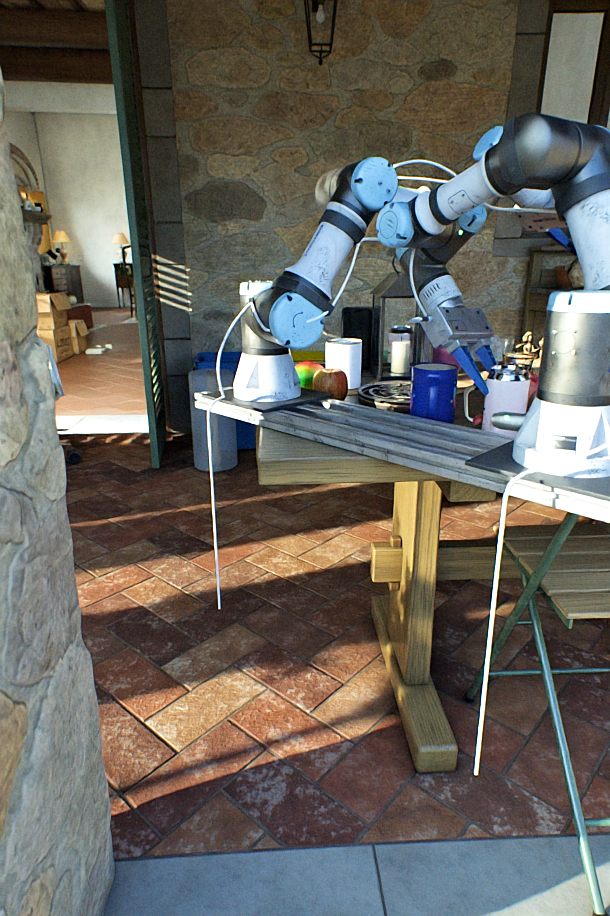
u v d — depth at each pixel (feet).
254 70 10.313
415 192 3.546
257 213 11.032
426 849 3.645
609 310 2.134
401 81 10.497
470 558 4.661
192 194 10.868
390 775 4.152
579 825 3.429
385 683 5.032
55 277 39.150
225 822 3.819
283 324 3.033
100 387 16.798
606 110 11.397
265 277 11.409
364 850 3.637
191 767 4.220
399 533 4.721
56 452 2.645
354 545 7.454
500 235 11.418
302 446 3.073
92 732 3.095
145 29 10.048
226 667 5.246
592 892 3.303
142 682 5.061
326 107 10.557
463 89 10.597
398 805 3.929
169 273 11.285
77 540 7.623
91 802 3.101
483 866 3.551
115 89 8.247
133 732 4.532
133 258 8.946
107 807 3.346
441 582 6.595
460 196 2.643
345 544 7.481
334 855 3.608
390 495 9.033
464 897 3.385
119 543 7.534
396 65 10.434
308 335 3.104
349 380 4.289
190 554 7.241
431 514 4.198
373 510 8.501
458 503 8.743
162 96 10.363
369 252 11.379
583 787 4.081
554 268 11.700
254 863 3.565
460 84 10.577
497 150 2.438
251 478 9.762
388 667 5.074
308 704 4.798
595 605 3.391
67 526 2.799
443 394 3.370
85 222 43.596
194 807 3.921
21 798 2.300
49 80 29.783
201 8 9.997
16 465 2.323
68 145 41.981
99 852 3.241
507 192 2.531
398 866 3.546
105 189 42.980
